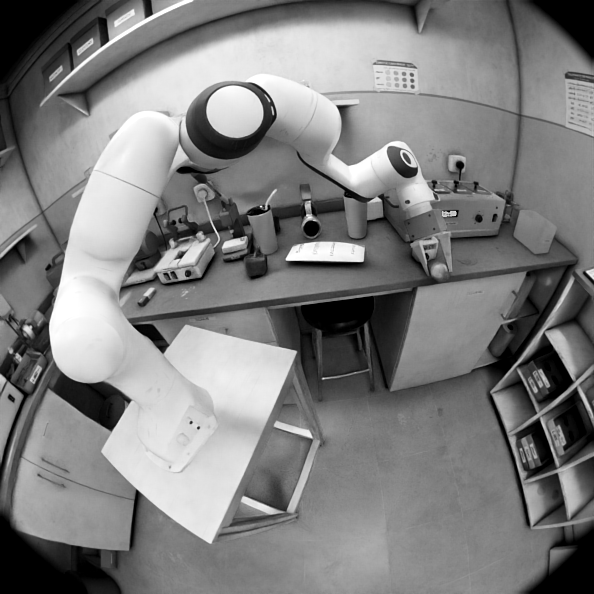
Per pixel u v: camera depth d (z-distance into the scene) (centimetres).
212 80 69.4
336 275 74.4
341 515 82.0
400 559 57.3
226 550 69.4
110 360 20.7
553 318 60.8
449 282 67.9
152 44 49.3
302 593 49.8
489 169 93.2
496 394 100.9
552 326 64.5
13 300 71.4
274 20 52.2
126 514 69.2
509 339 106.1
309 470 92.5
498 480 71.4
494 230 76.7
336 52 63.5
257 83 25.0
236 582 54.4
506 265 65.0
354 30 55.4
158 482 34.1
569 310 58.6
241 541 74.0
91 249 21.5
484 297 75.8
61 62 28.2
